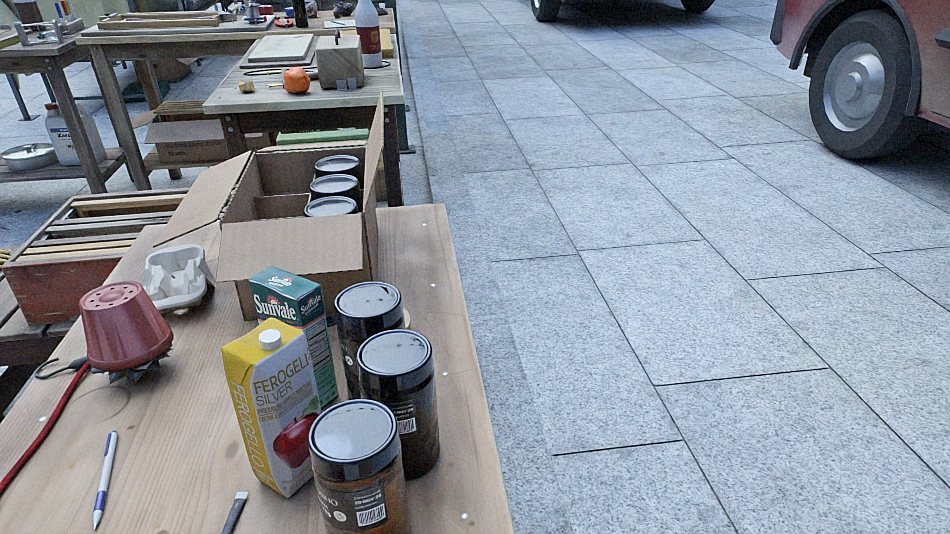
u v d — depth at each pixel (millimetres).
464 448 769
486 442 776
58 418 835
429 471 740
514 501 1477
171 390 875
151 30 2719
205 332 990
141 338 849
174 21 2742
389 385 656
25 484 743
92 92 5103
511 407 1746
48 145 3207
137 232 1705
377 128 1039
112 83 2810
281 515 693
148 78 3229
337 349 944
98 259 1521
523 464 1571
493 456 757
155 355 865
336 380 883
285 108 1905
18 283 1521
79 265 1521
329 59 1947
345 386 872
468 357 920
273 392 636
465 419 811
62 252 1575
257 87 2035
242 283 978
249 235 911
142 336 850
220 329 995
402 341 700
